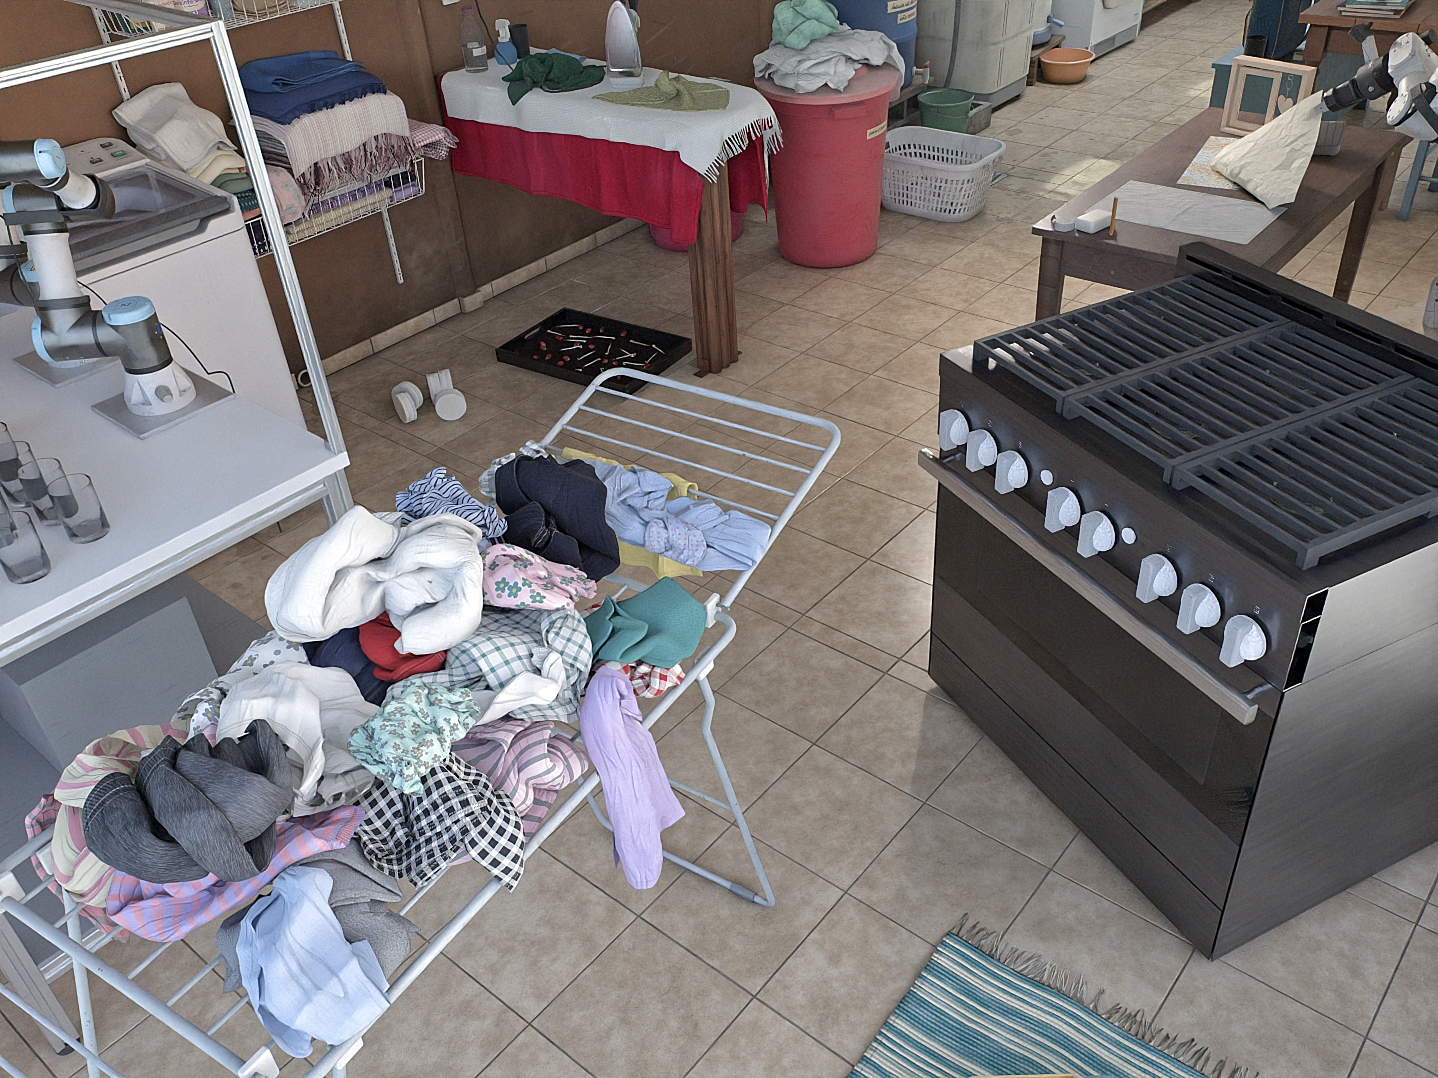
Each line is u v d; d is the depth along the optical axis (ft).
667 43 17.218
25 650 6.435
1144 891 7.913
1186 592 6.389
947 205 17.500
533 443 6.965
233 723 4.882
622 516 6.337
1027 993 7.443
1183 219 10.492
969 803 8.706
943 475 8.159
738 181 13.857
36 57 11.211
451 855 4.752
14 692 8.066
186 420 7.917
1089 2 22.613
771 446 12.802
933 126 19.335
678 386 7.132
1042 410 7.369
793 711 9.565
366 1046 7.452
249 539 11.966
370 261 14.636
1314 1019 7.241
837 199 15.770
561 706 5.308
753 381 13.978
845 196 15.765
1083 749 8.035
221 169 11.769
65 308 7.613
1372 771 7.152
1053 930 7.822
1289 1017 7.259
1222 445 6.719
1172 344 7.751
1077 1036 7.201
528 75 13.722
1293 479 6.524
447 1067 7.306
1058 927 7.838
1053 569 7.346
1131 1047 7.129
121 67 11.785
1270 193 10.442
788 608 10.606
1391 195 17.200
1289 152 10.597
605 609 5.746
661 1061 7.250
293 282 6.837
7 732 8.790
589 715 5.237
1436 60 9.695
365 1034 7.518
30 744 8.674
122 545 6.790
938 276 15.993
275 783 4.516
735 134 13.580
